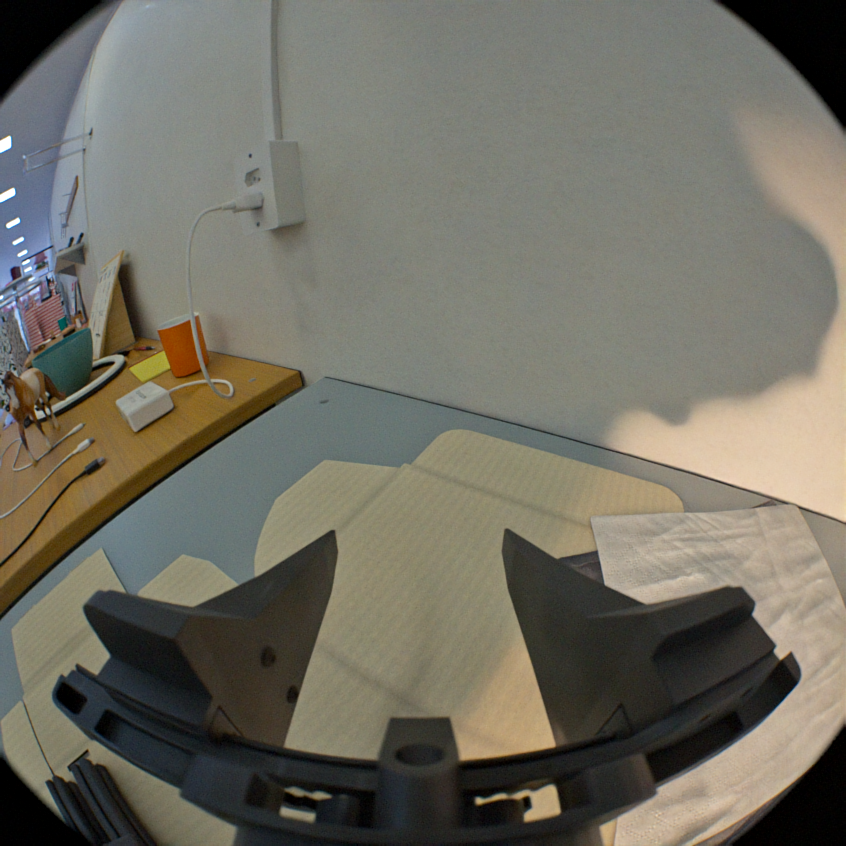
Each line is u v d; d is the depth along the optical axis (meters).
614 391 0.268
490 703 0.133
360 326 0.390
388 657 0.160
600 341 0.256
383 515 0.248
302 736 0.121
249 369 0.512
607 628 0.055
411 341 0.363
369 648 0.165
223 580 0.201
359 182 0.294
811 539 0.148
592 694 0.055
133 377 0.573
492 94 0.188
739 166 0.116
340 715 0.132
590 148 0.179
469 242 0.275
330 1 0.165
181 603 0.183
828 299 0.110
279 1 0.173
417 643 0.166
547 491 0.253
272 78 0.249
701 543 0.185
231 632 0.056
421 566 0.209
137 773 0.076
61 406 0.473
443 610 0.182
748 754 0.054
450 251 0.288
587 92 0.151
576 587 0.076
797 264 0.121
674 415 0.244
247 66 0.256
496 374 0.327
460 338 0.329
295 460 0.313
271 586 0.079
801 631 0.096
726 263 0.163
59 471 0.316
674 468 0.259
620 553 0.194
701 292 0.187
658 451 0.266
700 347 0.206
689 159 0.140
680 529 0.199
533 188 0.221
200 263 0.515
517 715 0.126
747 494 0.213
